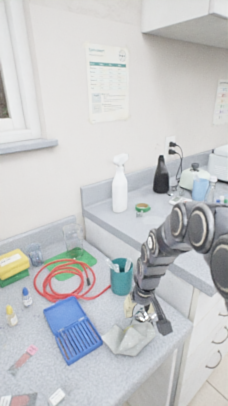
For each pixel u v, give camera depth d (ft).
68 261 3.003
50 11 2.448
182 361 2.733
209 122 5.022
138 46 3.272
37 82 2.648
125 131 3.614
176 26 2.959
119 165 3.152
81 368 1.827
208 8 2.501
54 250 3.235
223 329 3.335
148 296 1.704
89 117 3.133
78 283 2.660
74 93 2.899
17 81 2.724
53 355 1.924
